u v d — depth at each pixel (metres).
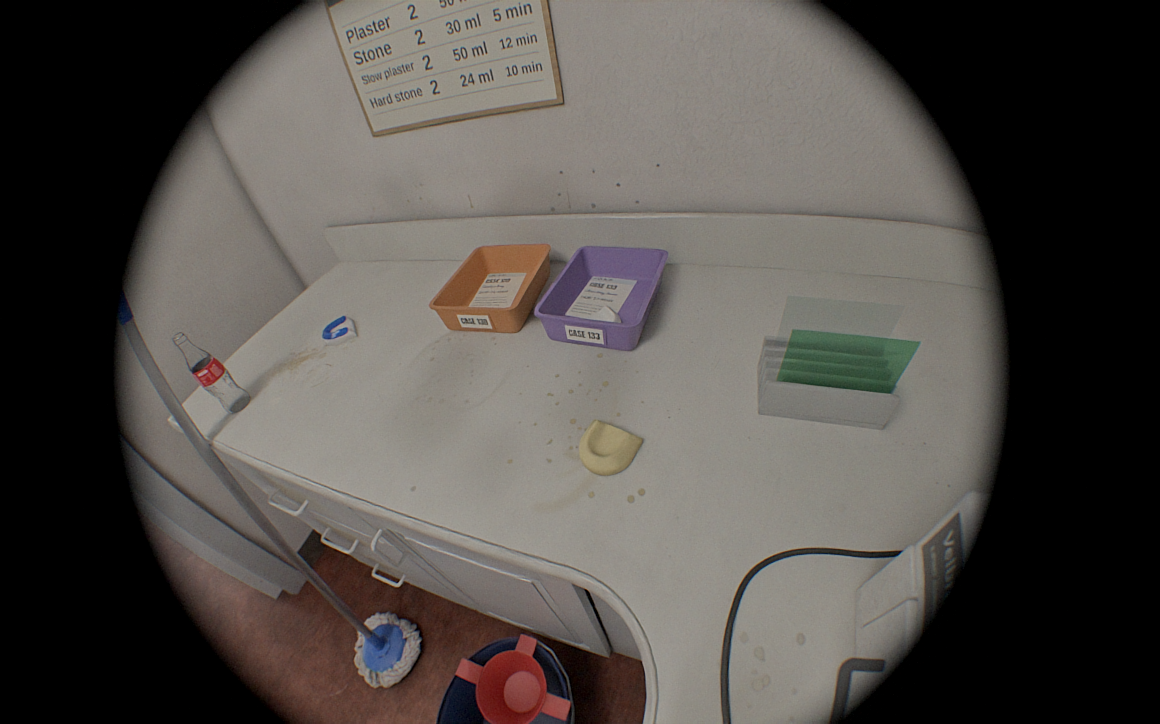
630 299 0.695
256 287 1.100
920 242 0.566
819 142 0.545
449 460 0.513
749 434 0.464
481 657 0.885
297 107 0.779
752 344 0.570
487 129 0.704
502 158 0.737
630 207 0.727
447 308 0.669
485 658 0.900
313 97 0.751
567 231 0.785
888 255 0.602
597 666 1.024
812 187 0.594
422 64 0.642
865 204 0.580
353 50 0.650
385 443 0.553
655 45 0.529
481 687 0.820
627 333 0.568
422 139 0.757
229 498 1.070
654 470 0.452
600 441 0.480
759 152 0.587
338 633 1.180
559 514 0.434
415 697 1.021
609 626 0.717
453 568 0.678
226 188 0.964
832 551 0.346
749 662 0.302
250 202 1.040
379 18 0.596
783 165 0.588
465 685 0.873
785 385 0.435
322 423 0.606
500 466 0.493
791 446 0.441
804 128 0.539
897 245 0.585
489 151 0.735
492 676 0.858
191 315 0.930
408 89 0.683
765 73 0.507
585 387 0.565
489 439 0.527
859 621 0.289
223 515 1.052
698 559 0.373
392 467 0.520
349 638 1.165
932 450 0.397
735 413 0.489
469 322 0.684
